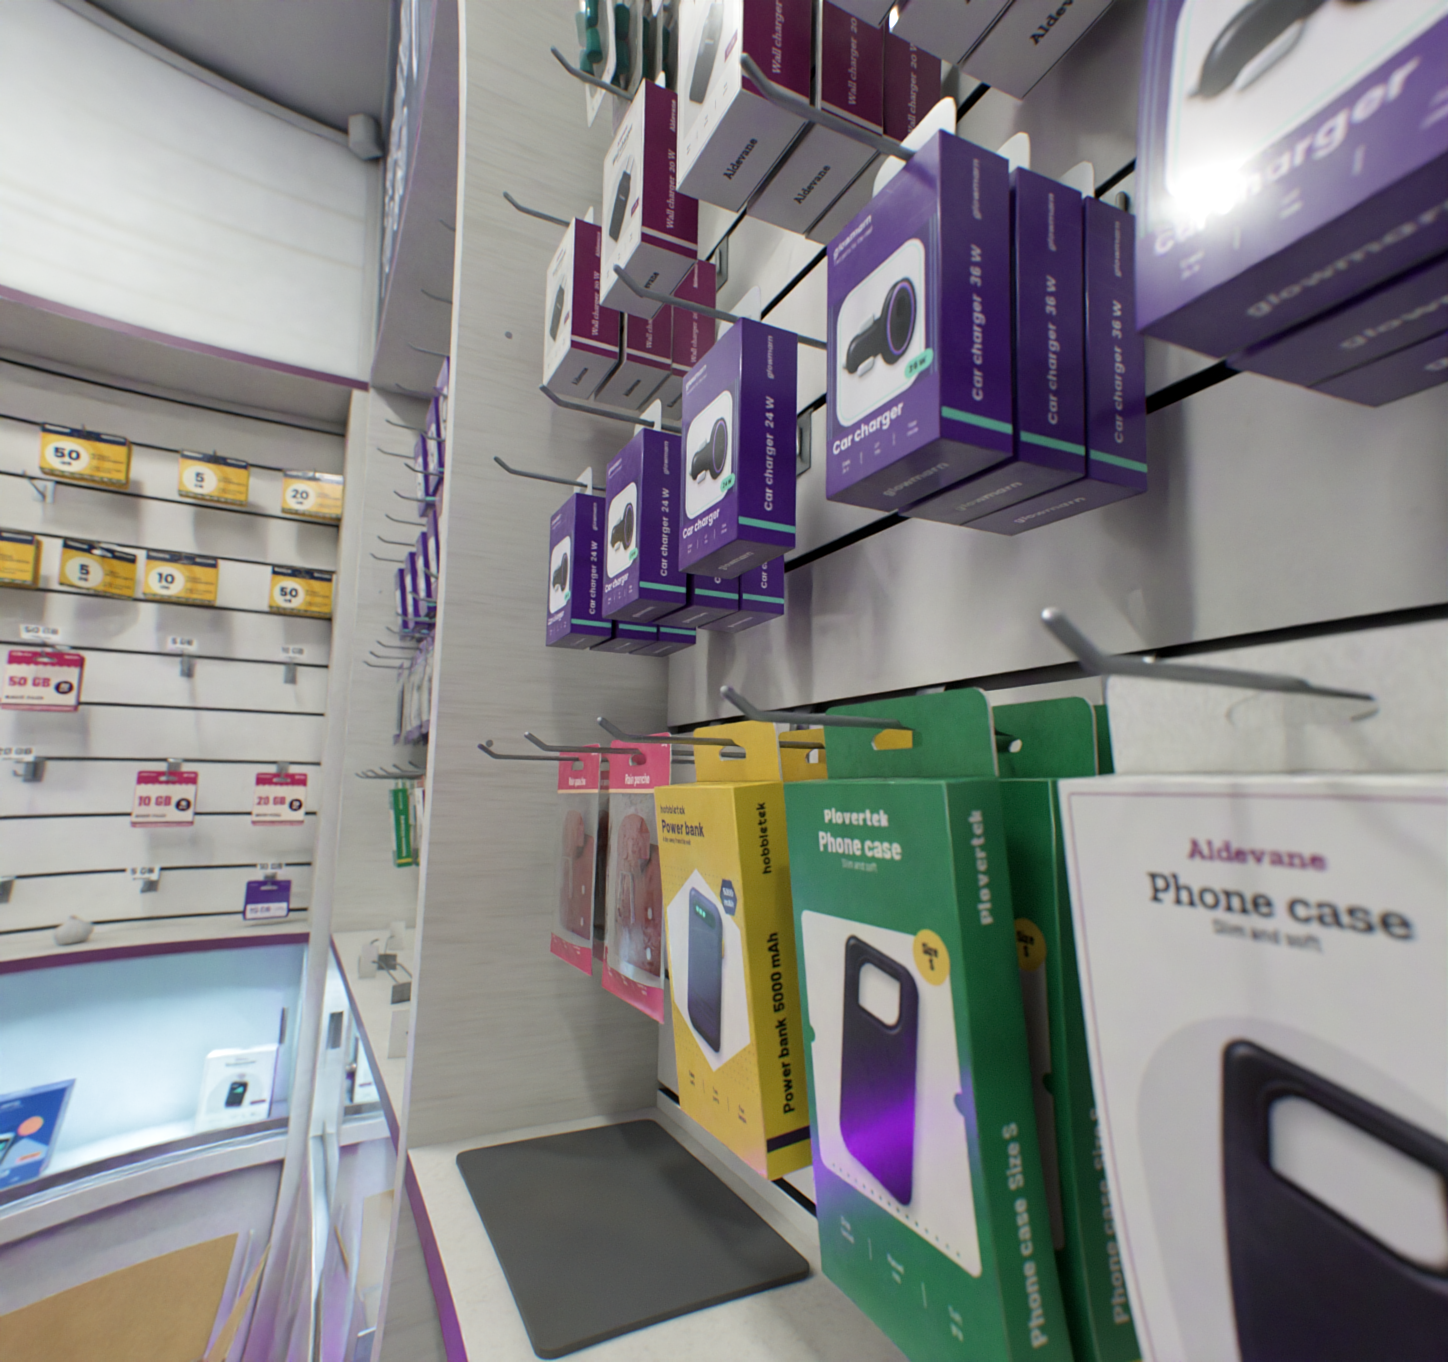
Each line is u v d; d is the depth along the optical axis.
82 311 1.766
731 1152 0.683
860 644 0.577
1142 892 0.215
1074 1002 0.288
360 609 1.888
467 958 0.754
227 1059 1.824
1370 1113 0.177
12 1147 1.692
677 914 0.455
